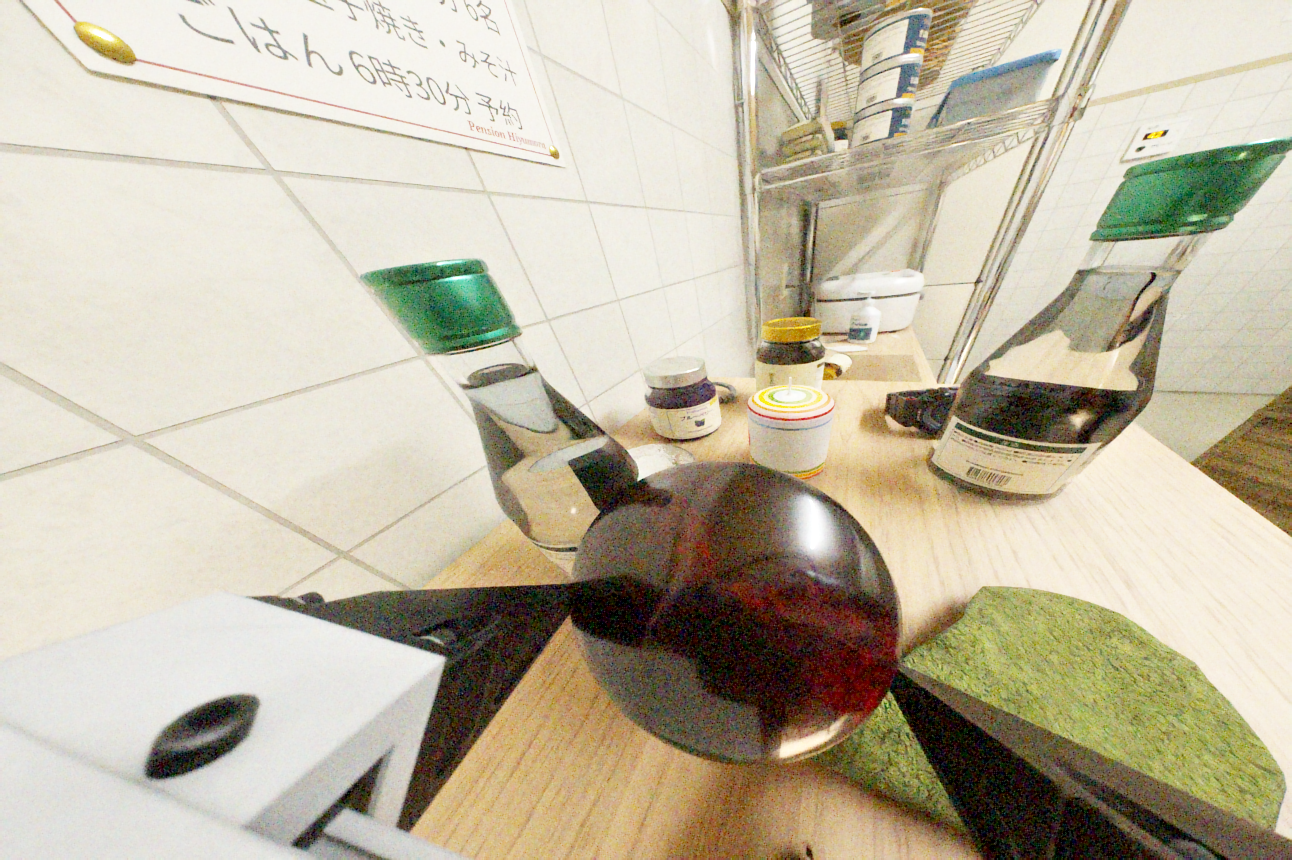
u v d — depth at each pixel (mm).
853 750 91
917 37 419
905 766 87
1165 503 173
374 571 176
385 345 166
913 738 90
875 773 88
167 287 111
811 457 210
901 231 1153
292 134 129
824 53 1052
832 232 1234
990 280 517
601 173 278
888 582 79
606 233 294
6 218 89
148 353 110
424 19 158
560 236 250
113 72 97
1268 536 150
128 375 107
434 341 91
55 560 101
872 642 71
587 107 254
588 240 276
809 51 868
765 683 68
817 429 194
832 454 250
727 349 644
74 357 99
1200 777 87
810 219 1198
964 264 1146
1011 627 119
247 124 120
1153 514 168
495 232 206
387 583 183
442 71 168
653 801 102
